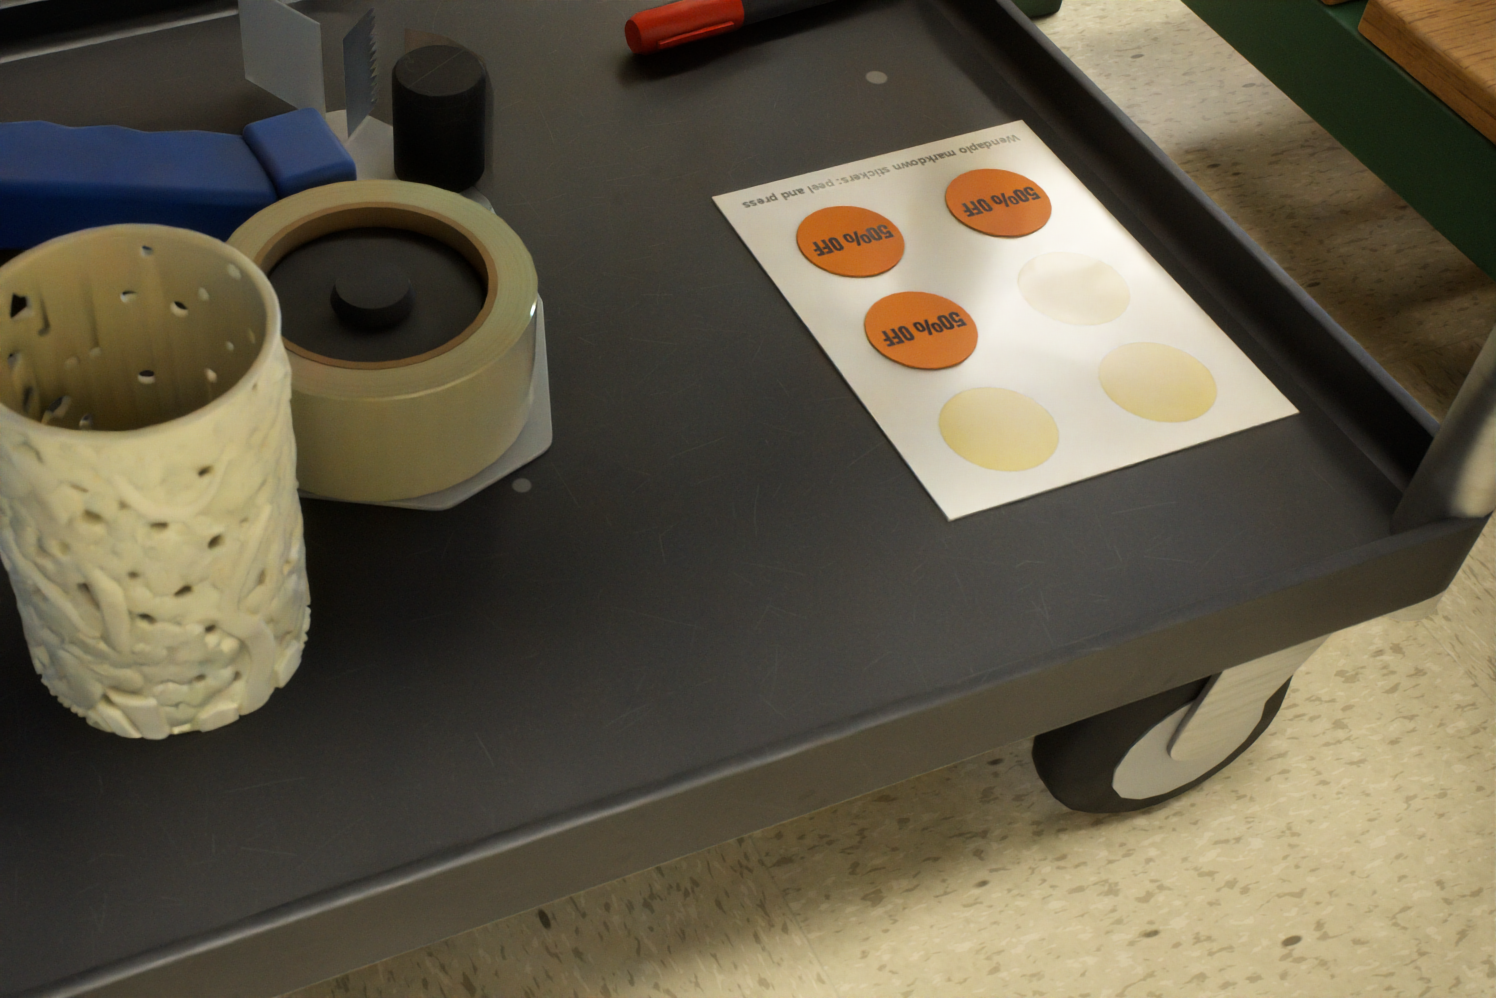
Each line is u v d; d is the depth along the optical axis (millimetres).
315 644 589
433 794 553
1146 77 1050
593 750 564
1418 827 726
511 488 634
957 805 730
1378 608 615
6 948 518
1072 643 565
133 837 542
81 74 787
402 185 661
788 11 814
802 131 767
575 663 585
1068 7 1095
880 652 589
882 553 617
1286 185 987
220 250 523
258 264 631
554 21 817
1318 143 1011
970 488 635
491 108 775
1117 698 590
